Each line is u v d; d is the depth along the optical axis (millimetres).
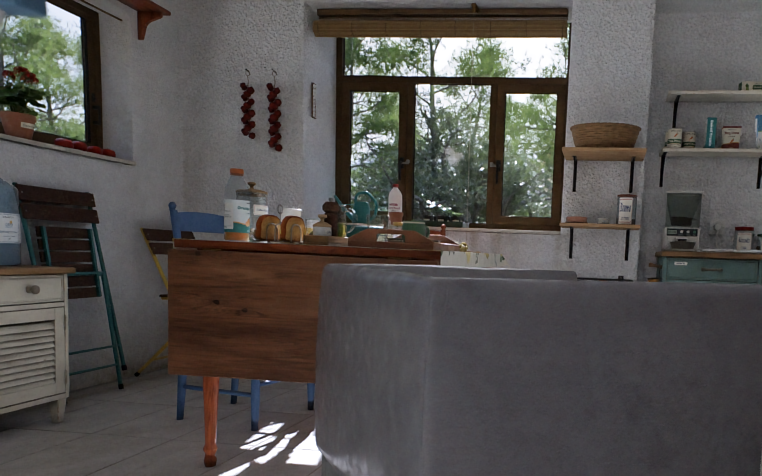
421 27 3916
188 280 2154
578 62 3762
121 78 3679
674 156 3942
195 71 4069
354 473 1255
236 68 4033
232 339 2151
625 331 1106
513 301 1007
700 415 1201
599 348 1084
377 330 1125
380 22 3948
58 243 3155
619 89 3743
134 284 3773
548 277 1775
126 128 3701
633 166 3655
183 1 4041
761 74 3858
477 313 981
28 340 2619
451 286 963
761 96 3732
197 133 4101
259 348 2141
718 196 3945
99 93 3686
